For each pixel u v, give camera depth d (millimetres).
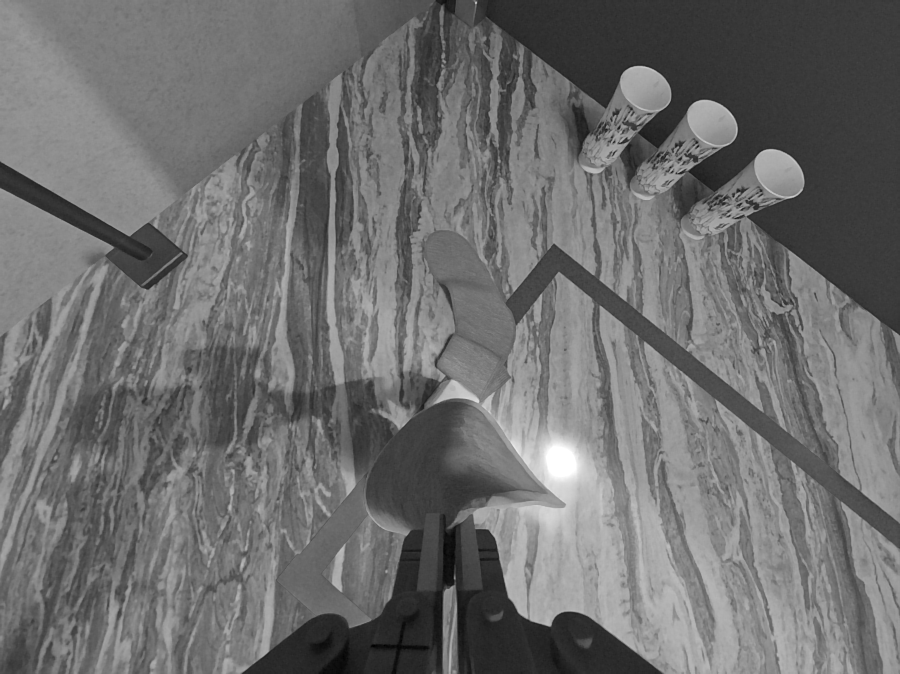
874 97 341
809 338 475
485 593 79
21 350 351
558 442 399
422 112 478
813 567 404
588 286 449
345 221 427
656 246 477
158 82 637
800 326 477
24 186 254
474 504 110
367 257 420
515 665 62
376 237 427
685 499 403
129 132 651
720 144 395
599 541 380
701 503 404
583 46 475
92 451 339
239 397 367
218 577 329
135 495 335
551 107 509
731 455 422
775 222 488
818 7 321
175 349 369
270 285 397
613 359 431
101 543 323
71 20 502
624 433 411
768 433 435
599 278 454
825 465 435
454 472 135
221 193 415
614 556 379
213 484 346
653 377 432
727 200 414
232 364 373
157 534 330
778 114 397
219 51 686
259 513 345
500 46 523
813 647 383
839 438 446
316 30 826
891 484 441
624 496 395
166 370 364
